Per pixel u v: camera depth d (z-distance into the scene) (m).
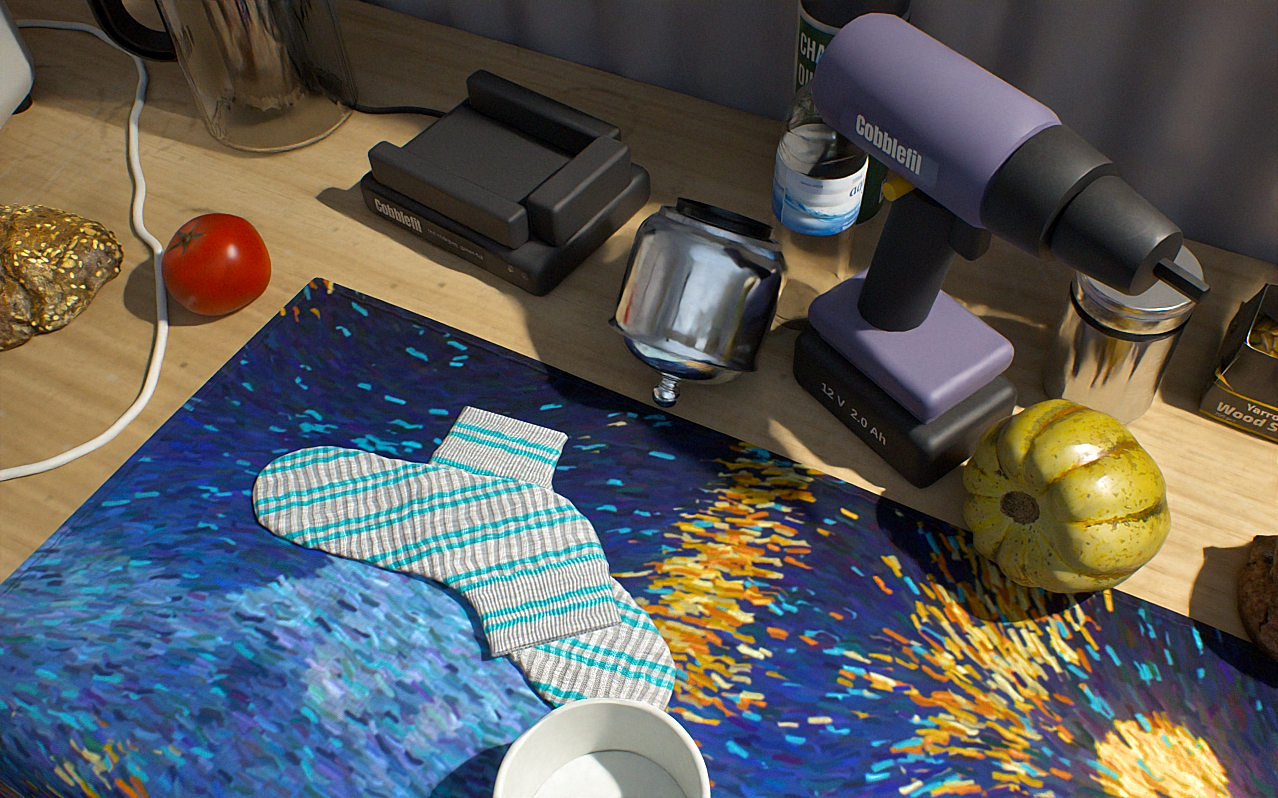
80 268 0.755
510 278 0.747
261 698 0.578
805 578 0.611
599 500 0.646
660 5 0.862
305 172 0.837
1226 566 0.608
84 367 0.725
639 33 0.879
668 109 0.869
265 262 0.730
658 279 0.631
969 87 0.503
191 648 0.597
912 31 0.532
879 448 0.648
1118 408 0.655
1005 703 0.563
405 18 0.958
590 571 0.607
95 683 0.582
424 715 0.569
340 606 0.609
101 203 0.823
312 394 0.702
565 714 0.515
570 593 0.599
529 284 0.738
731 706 0.567
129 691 0.580
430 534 0.625
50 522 0.651
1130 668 0.573
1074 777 0.539
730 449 0.666
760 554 0.621
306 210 0.811
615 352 0.717
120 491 0.661
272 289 0.763
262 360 0.721
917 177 0.519
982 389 0.634
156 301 0.759
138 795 0.547
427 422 0.685
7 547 0.642
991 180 0.492
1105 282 0.479
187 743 0.560
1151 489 0.546
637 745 0.537
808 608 0.599
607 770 0.538
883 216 0.787
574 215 0.728
